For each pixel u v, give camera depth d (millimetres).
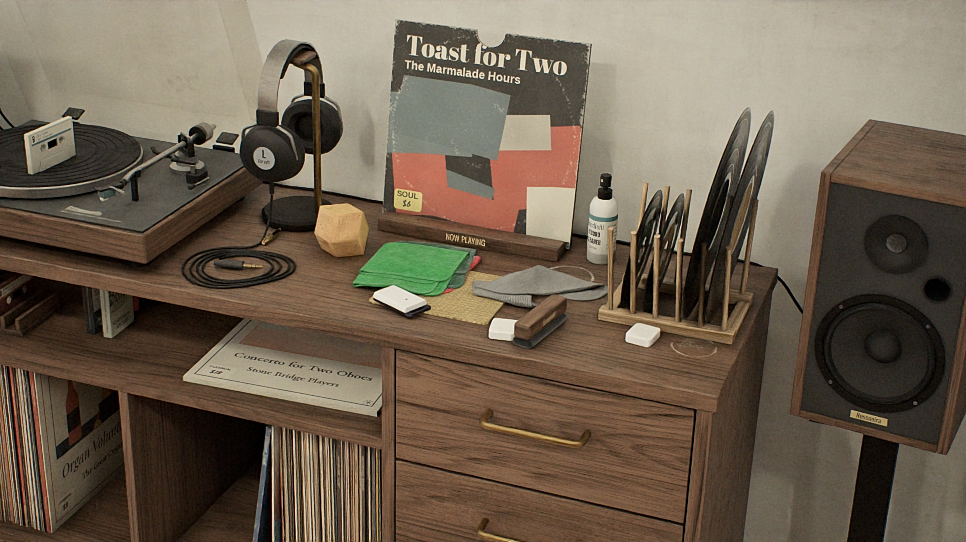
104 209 2192
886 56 2107
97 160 2312
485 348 1965
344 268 2186
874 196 1895
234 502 2562
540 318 1975
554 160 2226
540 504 2030
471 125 2260
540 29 2277
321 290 2115
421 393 2030
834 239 1941
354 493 2204
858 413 2017
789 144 2207
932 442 1981
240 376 2229
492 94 2237
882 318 1959
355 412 2155
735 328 2017
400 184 2324
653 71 2239
